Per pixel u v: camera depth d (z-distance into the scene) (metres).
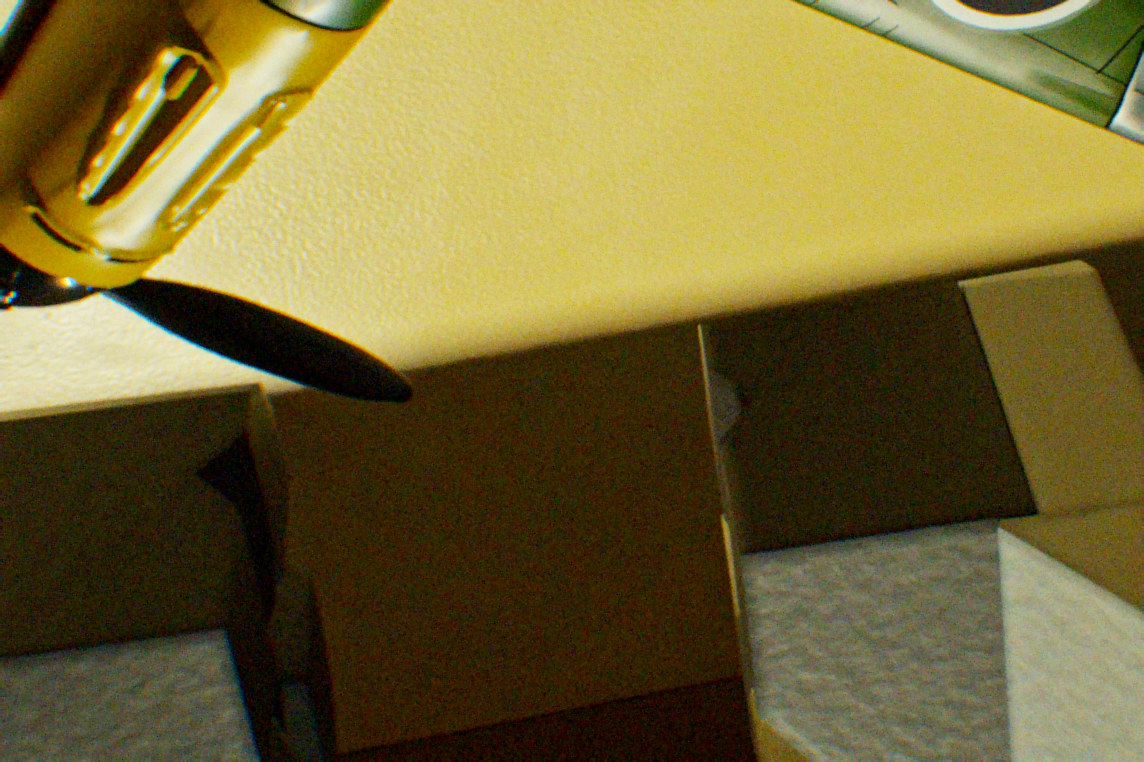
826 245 0.393
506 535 0.418
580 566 0.429
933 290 0.094
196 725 0.082
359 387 0.260
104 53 0.218
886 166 0.385
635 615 0.443
